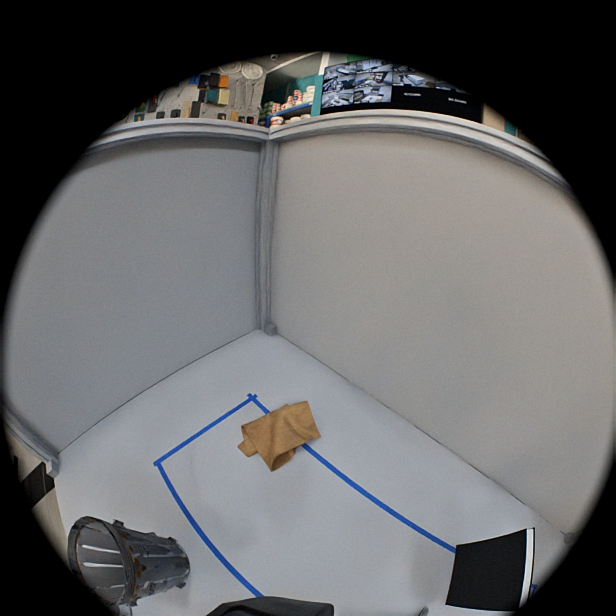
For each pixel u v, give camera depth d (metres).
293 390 0.594
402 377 0.502
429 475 0.431
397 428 0.533
